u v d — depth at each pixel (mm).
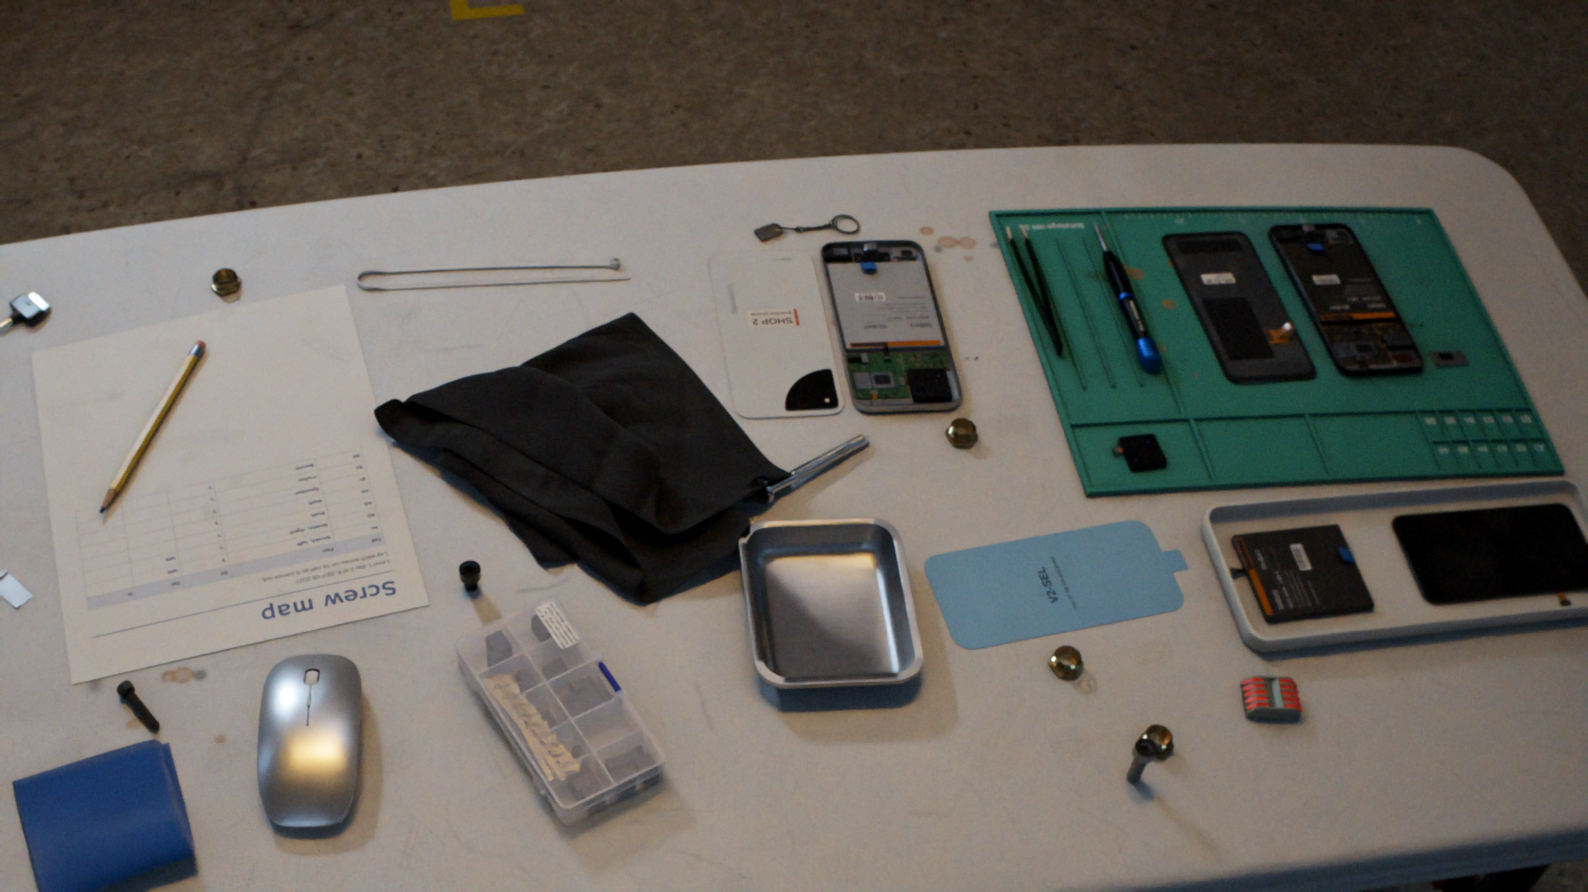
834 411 1234
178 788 1103
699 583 1169
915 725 1119
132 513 1201
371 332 1274
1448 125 2494
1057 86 2503
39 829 1085
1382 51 2574
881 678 1111
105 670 1143
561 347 1252
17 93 2522
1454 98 2526
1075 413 1232
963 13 2582
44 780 1103
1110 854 1077
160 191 2408
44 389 1255
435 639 1151
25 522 1201
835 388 1242
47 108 2502
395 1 2597
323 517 1196
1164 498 1201
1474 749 1109
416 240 1317
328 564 1179
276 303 1288
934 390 1236
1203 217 1327
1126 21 2583
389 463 1217
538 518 1176
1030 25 2571
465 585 1166
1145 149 1367
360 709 1106
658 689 1133
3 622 1163
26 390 1256
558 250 1310
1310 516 1191
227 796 1101
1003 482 1207
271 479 1212
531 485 1187
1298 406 1238
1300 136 2465
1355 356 1257
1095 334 1264
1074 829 1085
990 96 2489
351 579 1173
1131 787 1098
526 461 1195
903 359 1254
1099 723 1119
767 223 1322
